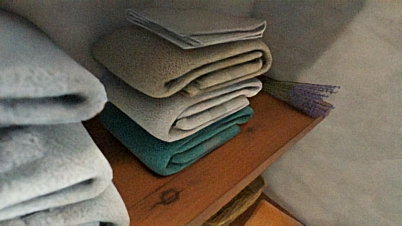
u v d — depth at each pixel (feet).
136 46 0.928
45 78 0.385
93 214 0.630
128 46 0.943
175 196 0.936
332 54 1.750
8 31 0.517
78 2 1.117
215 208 0.979
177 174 1.036
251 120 1.497
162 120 0.872
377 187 1.792
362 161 1.816
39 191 0.461
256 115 1.558
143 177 0.998
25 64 0.385
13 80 0.353
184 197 0.938
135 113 0.940
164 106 0.891
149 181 0.984
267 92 1.803
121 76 0.893
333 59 1.755
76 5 1.117
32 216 0.528
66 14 1.105
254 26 1.031
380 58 1.551
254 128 1.423
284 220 2.329
